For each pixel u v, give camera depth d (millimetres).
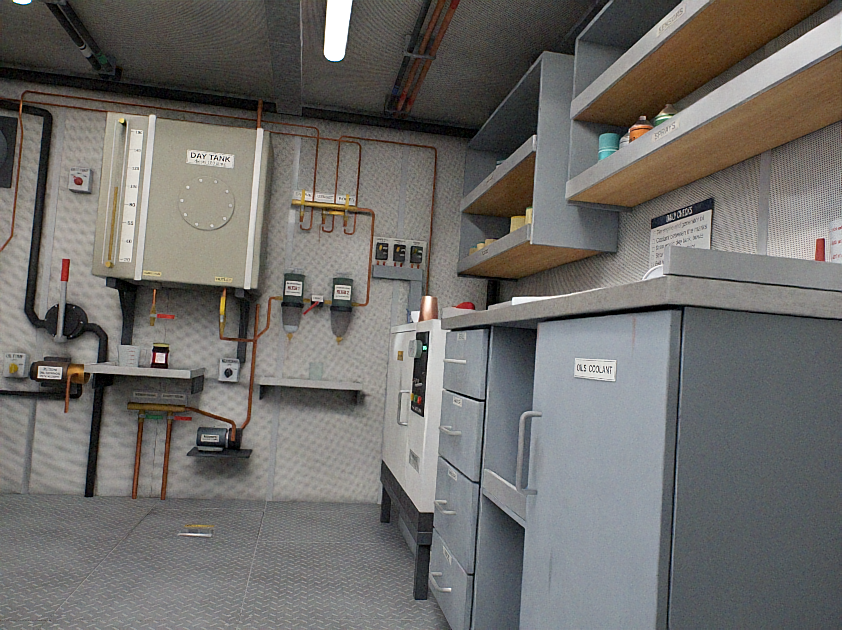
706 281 783
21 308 3078
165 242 2842
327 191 3354
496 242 2507
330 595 2063
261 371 3262
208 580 2119
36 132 3120
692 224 1758
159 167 2849
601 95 1881
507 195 2783
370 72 2931
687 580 775
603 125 2100
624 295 878
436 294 3434
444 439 1927
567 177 2168
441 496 1908
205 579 2126
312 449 3291
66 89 3149
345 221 3310
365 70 2914
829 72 1095
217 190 2881
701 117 1360
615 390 907
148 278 2825
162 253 2838
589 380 991
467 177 3188
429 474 2078
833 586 809
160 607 1882
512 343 1591
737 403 795
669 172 1709
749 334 802
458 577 1651
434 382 2093
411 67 2850
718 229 1652
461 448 1722
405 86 2892
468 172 3189
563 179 2165
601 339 962
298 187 3329
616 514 877
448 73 2885
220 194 2883
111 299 3150
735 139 1437
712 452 787
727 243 1612
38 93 3109
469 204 2997
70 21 2645
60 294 2999
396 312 3391
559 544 1053
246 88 3217
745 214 1554
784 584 797
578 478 1002
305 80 3070
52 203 3118
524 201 2867
